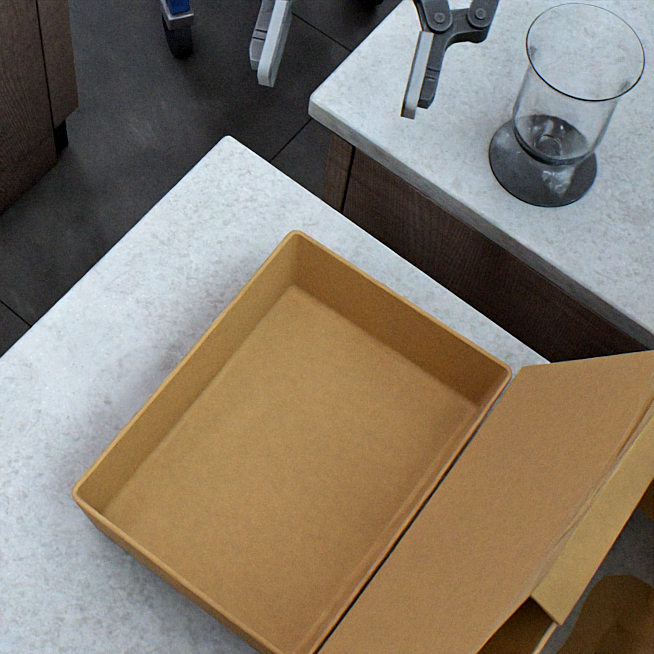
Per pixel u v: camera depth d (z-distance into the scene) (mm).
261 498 710
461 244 877
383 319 743
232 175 828
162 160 1872
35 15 1610
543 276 835
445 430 727
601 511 517
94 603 685
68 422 742
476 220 847
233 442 729
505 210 840
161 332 771
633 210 835
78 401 749
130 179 1857
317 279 762
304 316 770
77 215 1829
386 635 583
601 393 610
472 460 653
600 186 846
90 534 706
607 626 663
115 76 1955
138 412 692
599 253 820
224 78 1946
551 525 555
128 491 716
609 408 594
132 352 765
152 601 684
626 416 578
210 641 671
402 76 900
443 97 890
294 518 703
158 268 794
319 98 893
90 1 2034
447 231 879
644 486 527
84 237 1809
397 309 729
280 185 822
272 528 701
